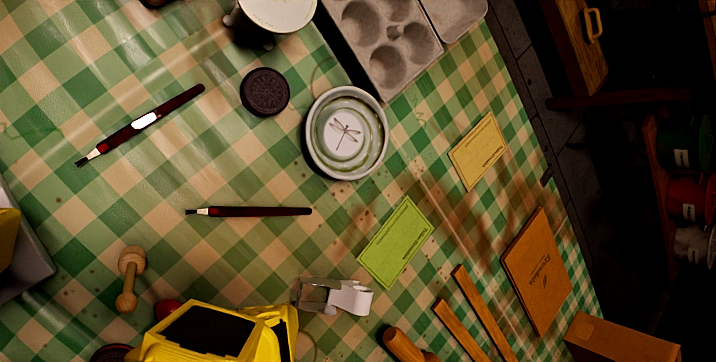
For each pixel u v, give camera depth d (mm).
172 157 293
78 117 254
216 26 303
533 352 608
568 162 1940
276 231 346
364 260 402
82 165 258
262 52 326
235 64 315
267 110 321
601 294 2326
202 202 309
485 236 509
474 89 476
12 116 228
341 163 367
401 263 430
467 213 486
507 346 549
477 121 484
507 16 1585
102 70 260
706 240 1677
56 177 248
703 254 1684
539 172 570
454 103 459
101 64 259
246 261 333
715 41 987
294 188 352
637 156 2489
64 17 241
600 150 2144
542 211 567
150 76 279
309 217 363
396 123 412
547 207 590
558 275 613
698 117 1418
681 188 1630
